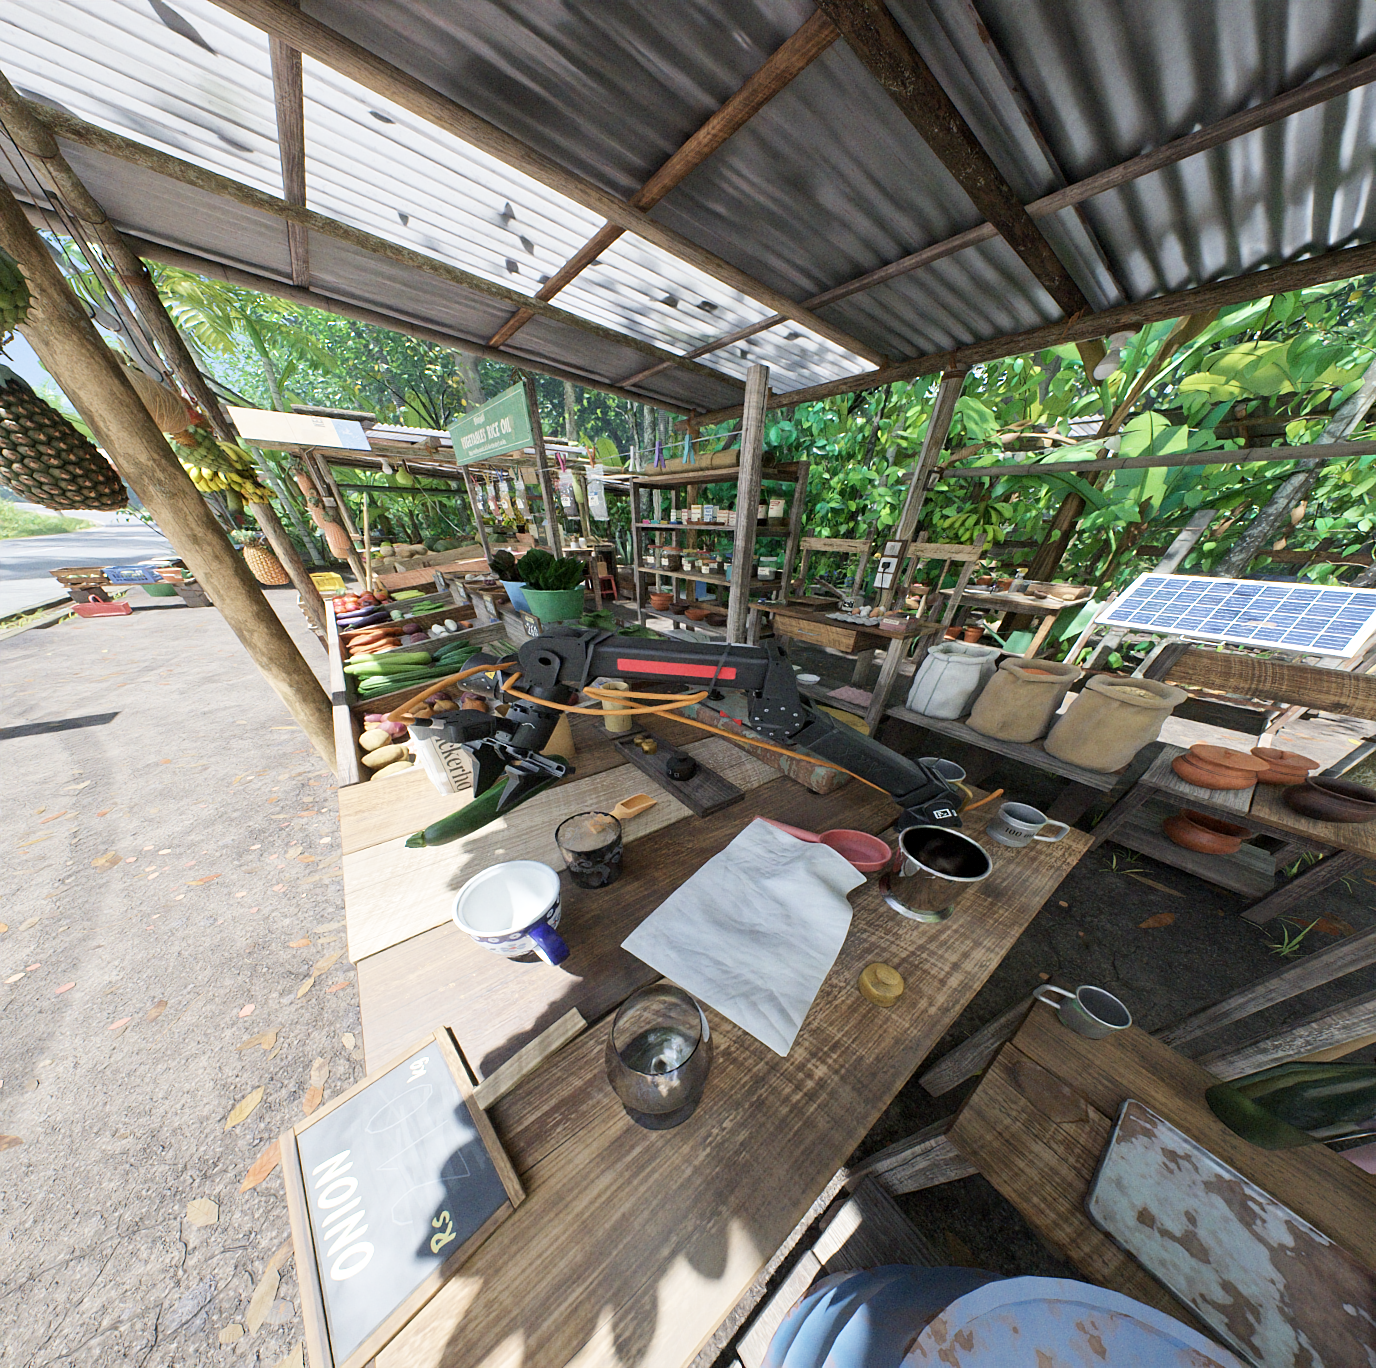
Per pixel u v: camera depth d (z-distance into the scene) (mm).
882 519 3853
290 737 2167
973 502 3480
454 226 1308
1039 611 2760
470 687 464
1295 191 970
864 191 1056
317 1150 285
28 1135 774
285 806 1657
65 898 1245
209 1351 579
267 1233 675
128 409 653
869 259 1301
